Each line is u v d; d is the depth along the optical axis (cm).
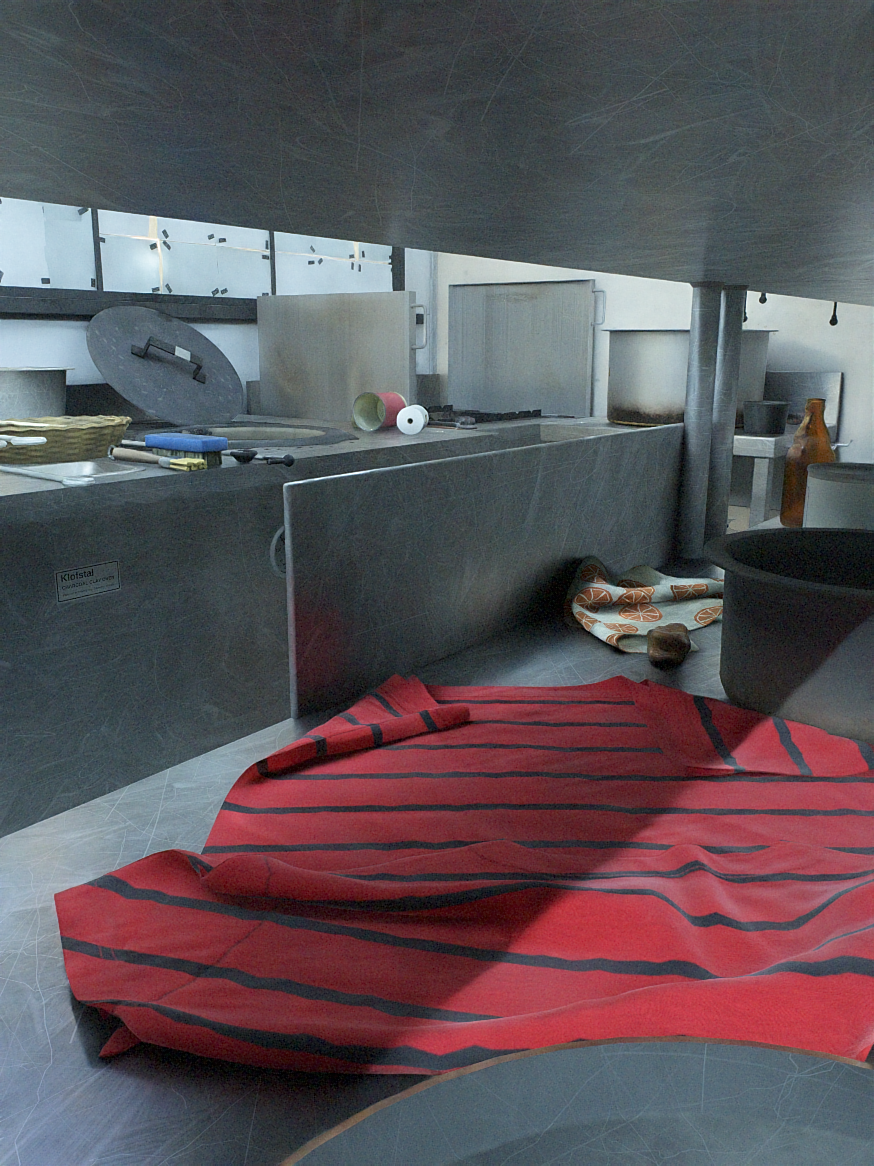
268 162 37.0
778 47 22.3
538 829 51.2
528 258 78.8
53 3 19.7
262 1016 36.1
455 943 41.1
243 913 43.1
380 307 243.0
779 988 34.1
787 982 34.3
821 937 40.2
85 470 164.1
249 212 51.5
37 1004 38.1
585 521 96.1
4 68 24.4
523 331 317.8
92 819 52.7
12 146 34.3
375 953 40.4
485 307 324.9
